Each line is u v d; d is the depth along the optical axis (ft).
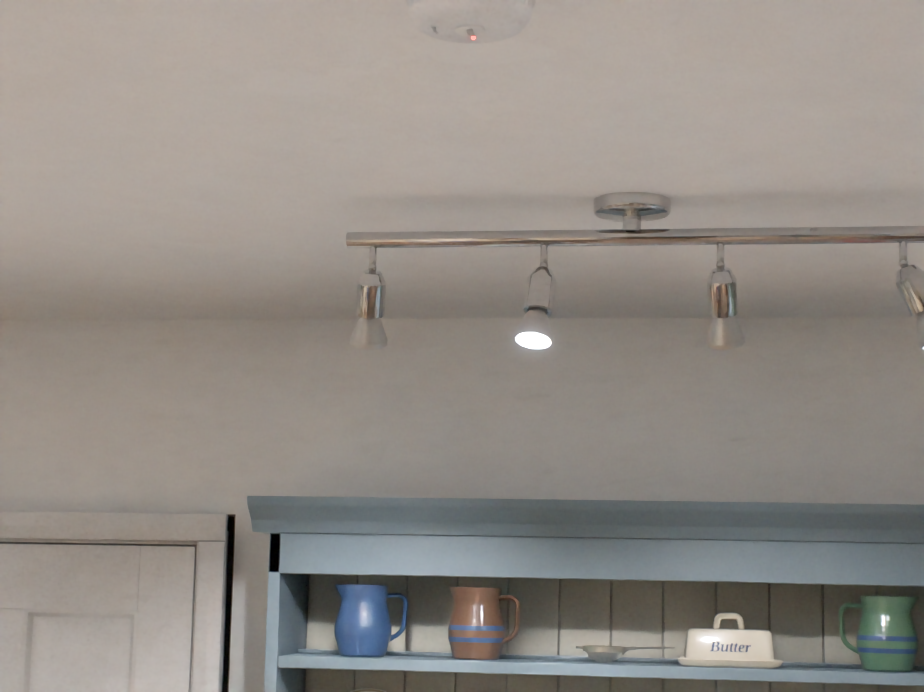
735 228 7.203
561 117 6.048
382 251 8.498
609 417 10.310
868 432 10.077
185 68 5.571
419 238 7.380
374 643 9.705
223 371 10.701
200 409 10.688
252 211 7.659
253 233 8.133
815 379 10.165
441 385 10.487
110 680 10.397
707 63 5.406
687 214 7.538
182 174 7.001
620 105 5.886
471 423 10.427
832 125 6.083
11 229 8.161
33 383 10.871
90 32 5.232
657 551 9.424
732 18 4.983
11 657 10.489
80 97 5.929
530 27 5.096
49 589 10.515
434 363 10.513
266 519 9.713
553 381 10.391
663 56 5.344
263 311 10.414
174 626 10.368
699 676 9.310
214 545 10.349
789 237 7.152
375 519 9.613
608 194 7.185
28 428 10.833
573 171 6.815
